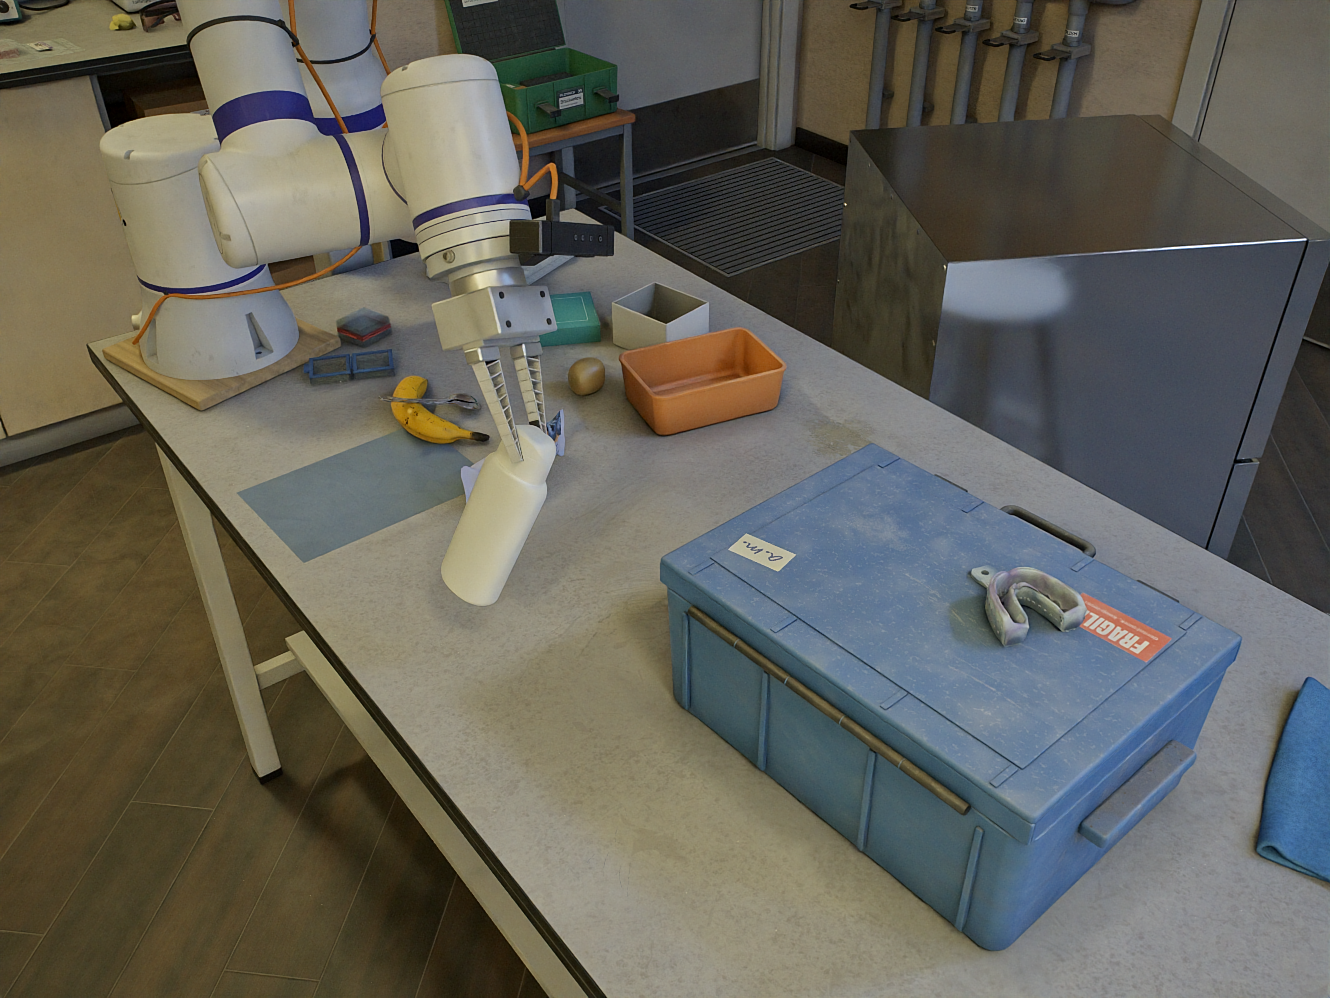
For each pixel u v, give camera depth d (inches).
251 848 79.72
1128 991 34.15
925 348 75.94
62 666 93.98
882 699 34.44
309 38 55.17
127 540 106.97
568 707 43.20
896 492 42.64
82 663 94.23
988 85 156.02
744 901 36.55
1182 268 72.81
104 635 96.84
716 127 181.71
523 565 49.83
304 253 43.28
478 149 39.15
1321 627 46.45
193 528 71.36
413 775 71.55
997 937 34.52
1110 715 33.90
